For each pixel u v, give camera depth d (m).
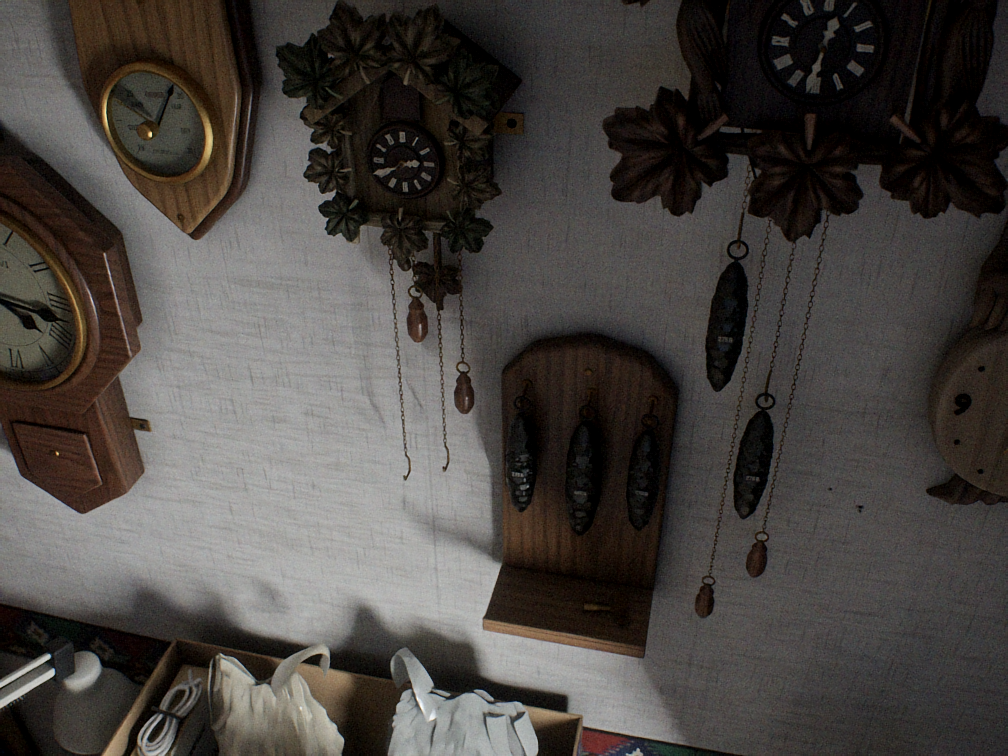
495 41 0.731
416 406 0.958
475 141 0.665
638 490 0.870
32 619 1.356
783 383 0.845
